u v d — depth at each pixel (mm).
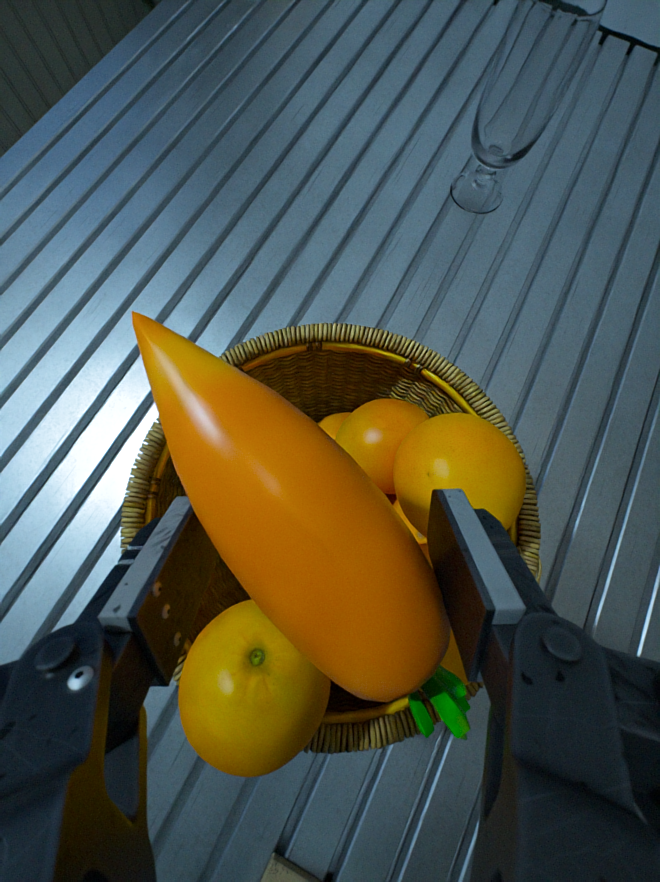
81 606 299
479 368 367
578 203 427
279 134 438
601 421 370
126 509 191
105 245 389
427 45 488
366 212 428
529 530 199
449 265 398
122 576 74
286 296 381
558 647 51
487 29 501
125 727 61
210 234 397
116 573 75
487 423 172
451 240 407
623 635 308
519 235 412
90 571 317
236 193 413
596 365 373
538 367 376
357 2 506
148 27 478
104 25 1087
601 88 479
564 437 352
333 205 413
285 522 71
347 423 230
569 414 358
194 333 370
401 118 452
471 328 380
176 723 280
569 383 380
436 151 446
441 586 87
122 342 360
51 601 299
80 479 325
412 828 275
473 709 290
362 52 497
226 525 73
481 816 52
